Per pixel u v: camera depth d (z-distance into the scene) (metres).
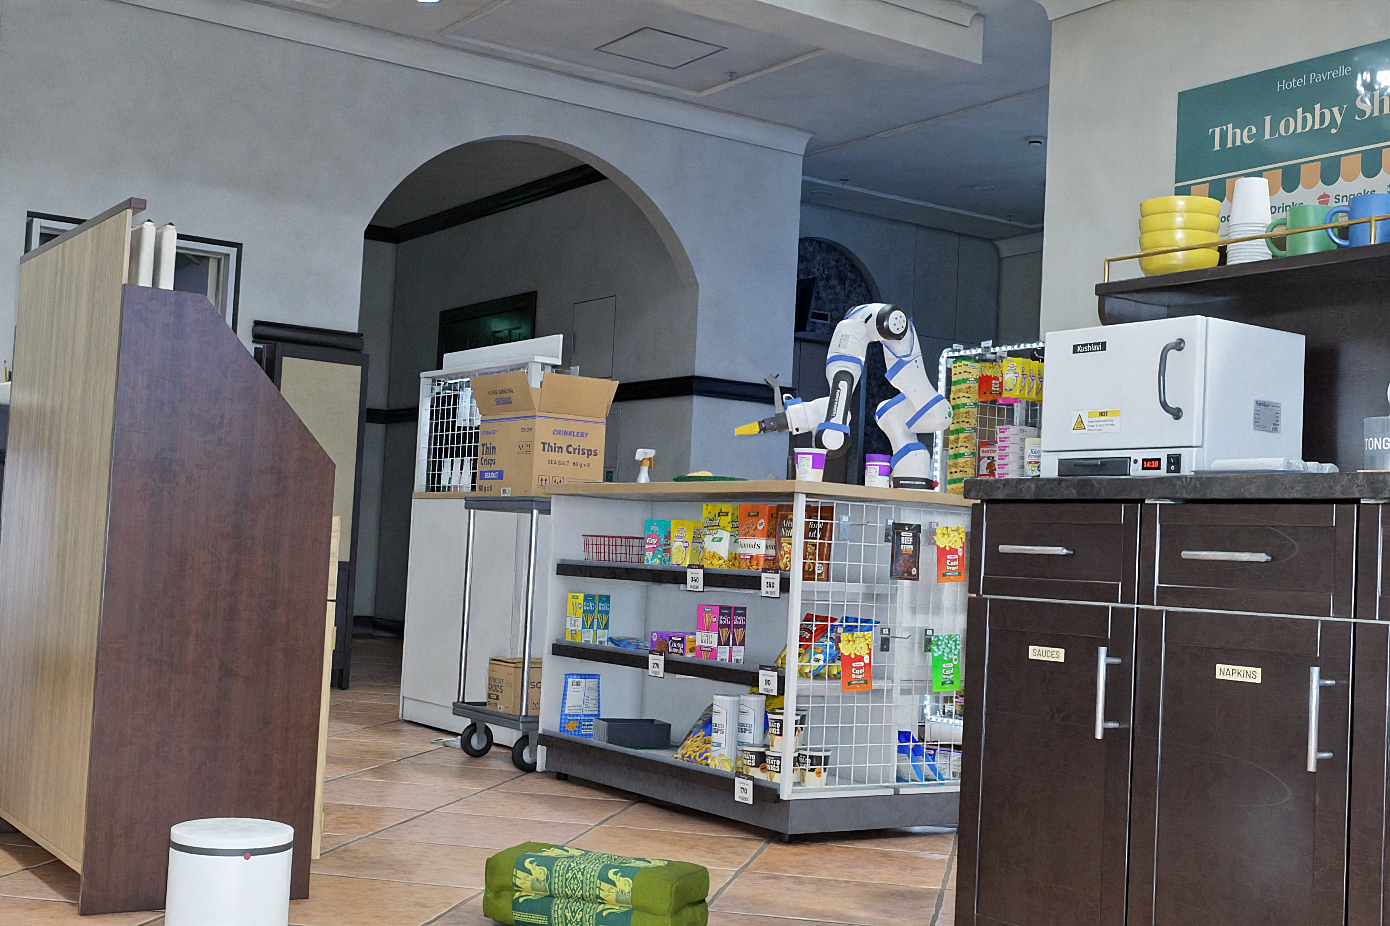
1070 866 2.575
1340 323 2.768
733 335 9.432
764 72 8.488
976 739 2.759
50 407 3.438
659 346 9.603
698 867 3.048
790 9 6.892
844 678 4.110
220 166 7.794
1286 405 2.735
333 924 3.010
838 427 4.803
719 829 4.297
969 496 2.786
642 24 7.867
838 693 4.307
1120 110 6.796
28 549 3.508
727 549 4.492
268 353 7.673
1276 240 2.885
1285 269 2.658
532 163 10.367
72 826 3.060
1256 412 2.691
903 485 5.041
